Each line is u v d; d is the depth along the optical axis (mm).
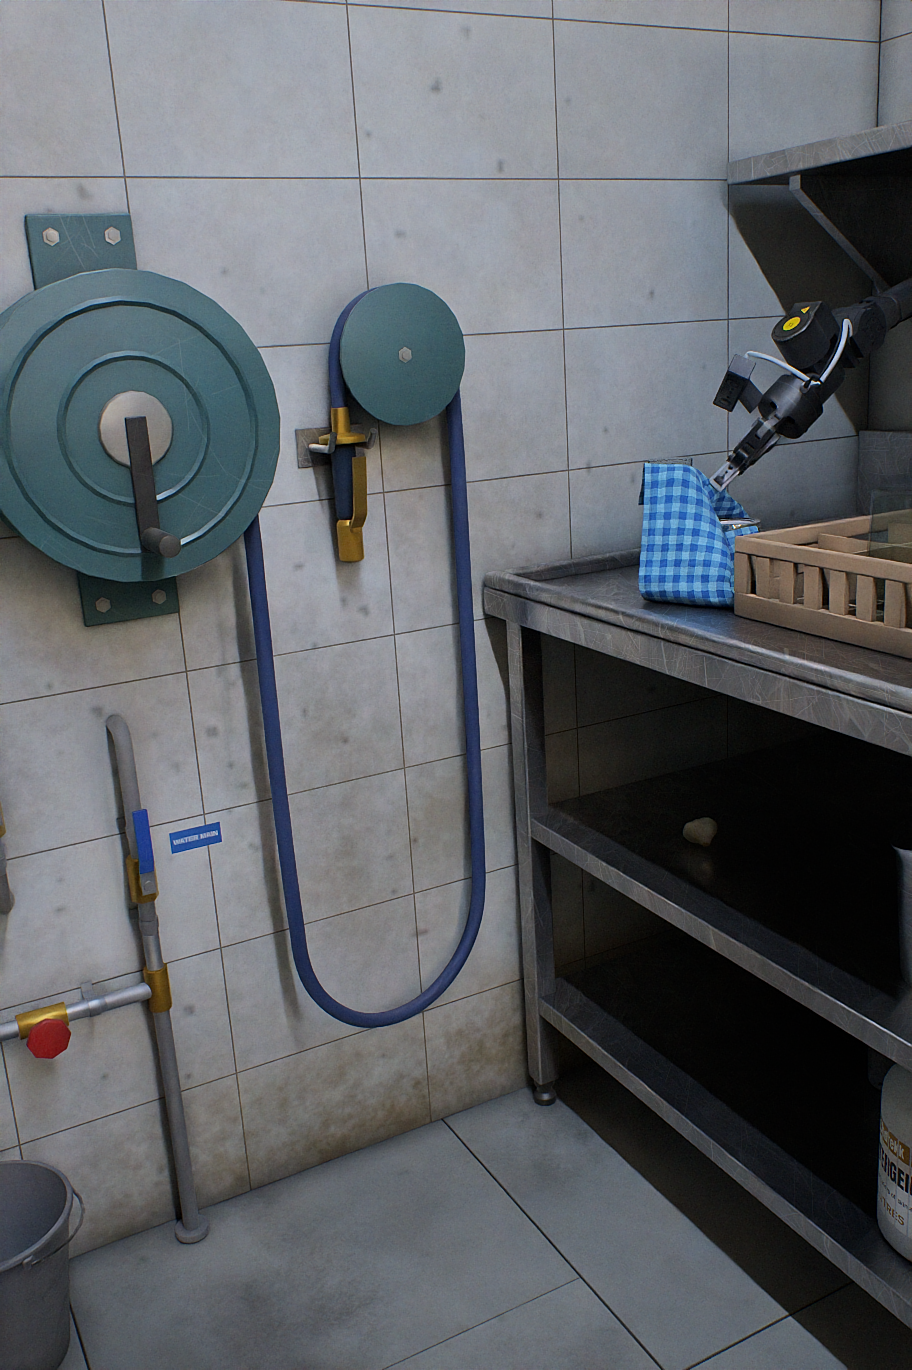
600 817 1812
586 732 1917
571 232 1715
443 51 1572
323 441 1559
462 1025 1926
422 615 1735
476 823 1793
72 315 1290
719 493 1614
